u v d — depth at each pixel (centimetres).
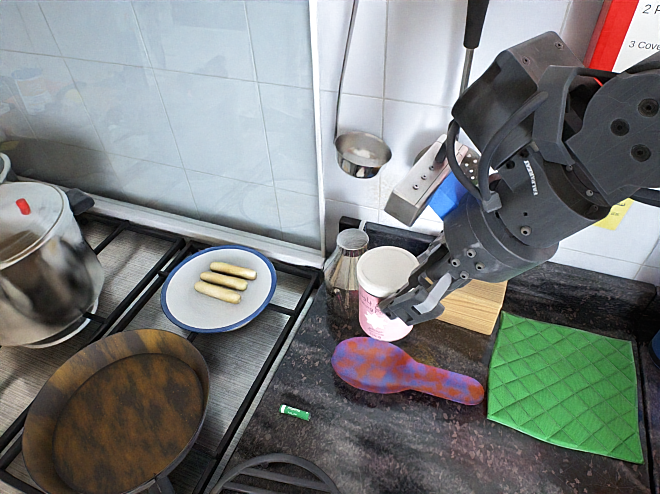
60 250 68.1
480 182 28.5
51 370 74.1
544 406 59.9
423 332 70.2
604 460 55.3
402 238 76.6
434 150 35.7
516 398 61.0
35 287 66.2
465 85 53.3
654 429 57.7
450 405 61.4
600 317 70.6
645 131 20.8
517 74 25.9
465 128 30.4
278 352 71.7
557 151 25.3
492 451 56.7
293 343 69.8
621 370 63.1
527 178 28.5
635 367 64.1
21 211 67.2
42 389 61.7
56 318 71.2
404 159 68.3
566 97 23.5
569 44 50.0
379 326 47.5
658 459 55.0
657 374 63.1
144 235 97.4
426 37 55.2
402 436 58.7
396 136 66.1
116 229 92.5
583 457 55.7
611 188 23.4
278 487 54.9
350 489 54.4
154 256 92.5
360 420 60.5
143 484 52.1
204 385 64.0
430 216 73.8
